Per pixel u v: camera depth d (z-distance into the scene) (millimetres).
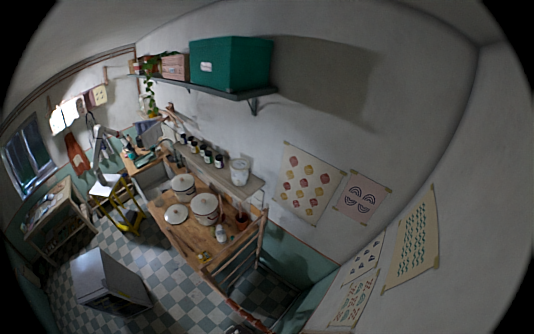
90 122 1426
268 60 576
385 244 534
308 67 536
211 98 958
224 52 454
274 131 791
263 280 1754
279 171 899
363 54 396
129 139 1775
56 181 1121
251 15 521
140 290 1207
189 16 695
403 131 437
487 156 135
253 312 1441
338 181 699
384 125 473
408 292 225
